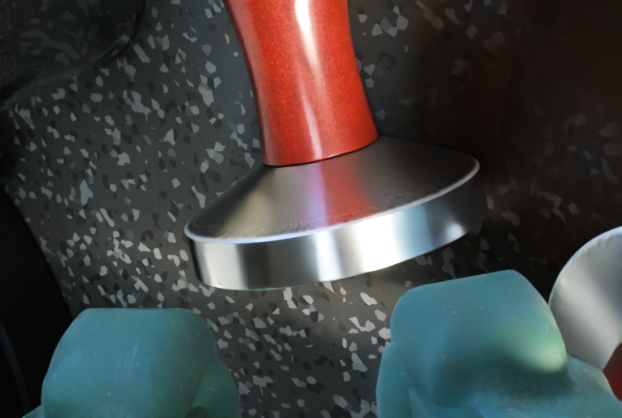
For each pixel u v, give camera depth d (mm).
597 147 280
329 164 270
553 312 288
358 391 344
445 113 298
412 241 260
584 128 280
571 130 282
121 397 141
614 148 278
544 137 286
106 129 358
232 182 341
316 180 267
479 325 142
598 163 282
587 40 272
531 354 142
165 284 369
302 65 269
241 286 265
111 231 373
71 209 378
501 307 144
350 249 257
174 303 370
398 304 150
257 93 275
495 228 302
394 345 149
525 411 140
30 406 385
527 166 291
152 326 146
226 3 272
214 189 345
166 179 353
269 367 359
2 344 379
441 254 313
